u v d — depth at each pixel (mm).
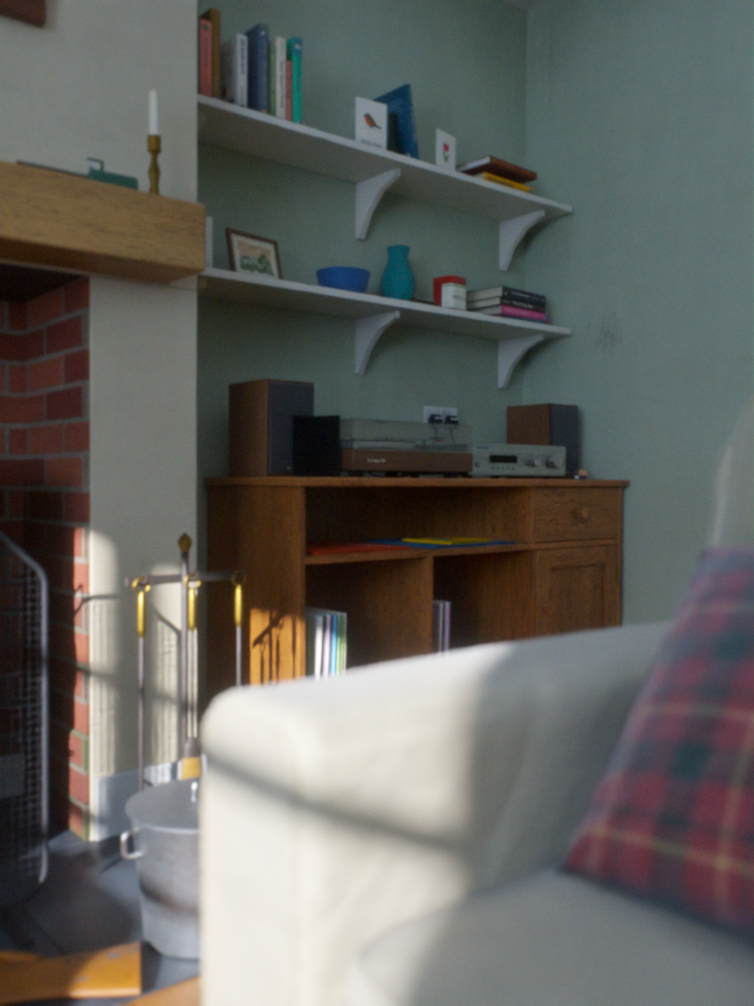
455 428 3132
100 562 1965
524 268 3383
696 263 2844
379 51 2930
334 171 2768
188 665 1907
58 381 2054
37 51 1859
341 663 2346
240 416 2429
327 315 2822
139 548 2021
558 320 3263
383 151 2640
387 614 2619
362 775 696
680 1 2878
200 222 1910
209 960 775
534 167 3341
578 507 2884
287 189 2721
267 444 2336
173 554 2073
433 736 745
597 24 3121
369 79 2907
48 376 2101
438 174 2790
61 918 1613
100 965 1408
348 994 660
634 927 696
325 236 2812
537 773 826
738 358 2741
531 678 851
